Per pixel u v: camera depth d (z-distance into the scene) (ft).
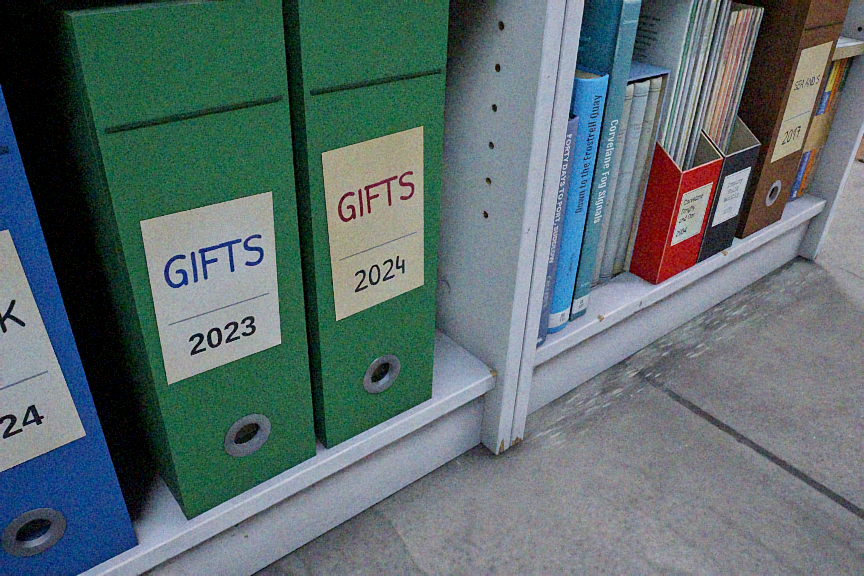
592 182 1.941
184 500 1.454
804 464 2.139
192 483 1.448
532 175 1.626
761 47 2.430
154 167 1.100
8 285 1.033
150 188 1.111
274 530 1.709
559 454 2.147
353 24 1.217
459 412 2.005
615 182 2.155
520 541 1.864
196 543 1.499
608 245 2.308
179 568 1.555
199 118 1.113
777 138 2.537
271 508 1.666
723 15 2.110
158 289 1.198
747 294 3.006
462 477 2.054
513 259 1.759
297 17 1.152
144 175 1.095
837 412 2.354
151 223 1.137
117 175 1.067
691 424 2.283
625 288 2.382
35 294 1.067
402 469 1.948
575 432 2.234
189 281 1.231
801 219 3.001
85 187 1.212
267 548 1.723
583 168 1.848
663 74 2.107
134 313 1.218
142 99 1.041
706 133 2.353
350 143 1.327
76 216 1.376
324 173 1.318
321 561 1.788
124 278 1.190
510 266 1.777
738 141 2.516
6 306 1.045
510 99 1.588
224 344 1.343
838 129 2.975
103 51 0.976
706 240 2.510
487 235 1.811
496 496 1.996
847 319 2.861
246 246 1.277
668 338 2.701
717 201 2.428
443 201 1.917
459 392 1.890
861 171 4.353
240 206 1.232
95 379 1.875
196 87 1.088
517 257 1.744
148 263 1.165
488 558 1.814
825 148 3.044
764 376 2.514
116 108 1.023
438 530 1.886
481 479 2.050
